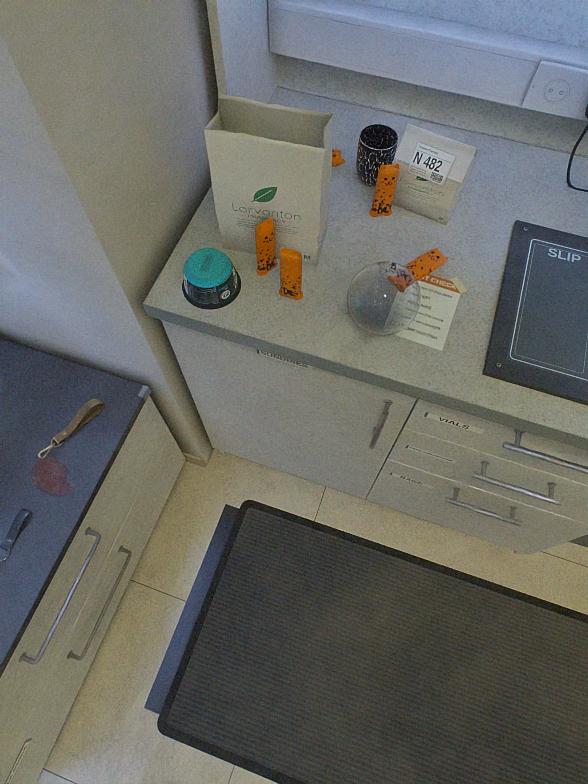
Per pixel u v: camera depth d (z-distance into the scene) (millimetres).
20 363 1211
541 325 871
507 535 1409
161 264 971
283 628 1504
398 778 1349
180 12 781
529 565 1592
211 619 1514
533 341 857
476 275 933
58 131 614
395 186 932
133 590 1553
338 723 1402
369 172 979
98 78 652
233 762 1365
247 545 1607
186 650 1481
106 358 1169
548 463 964
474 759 1368
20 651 1004
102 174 719
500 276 932
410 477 1273
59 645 1165
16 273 945
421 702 1424
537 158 1068
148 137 800
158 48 755
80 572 1082
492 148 1080
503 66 930
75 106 628
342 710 1415
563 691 1438
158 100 796
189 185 983
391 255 952
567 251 943
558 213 1000
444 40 927
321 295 911
